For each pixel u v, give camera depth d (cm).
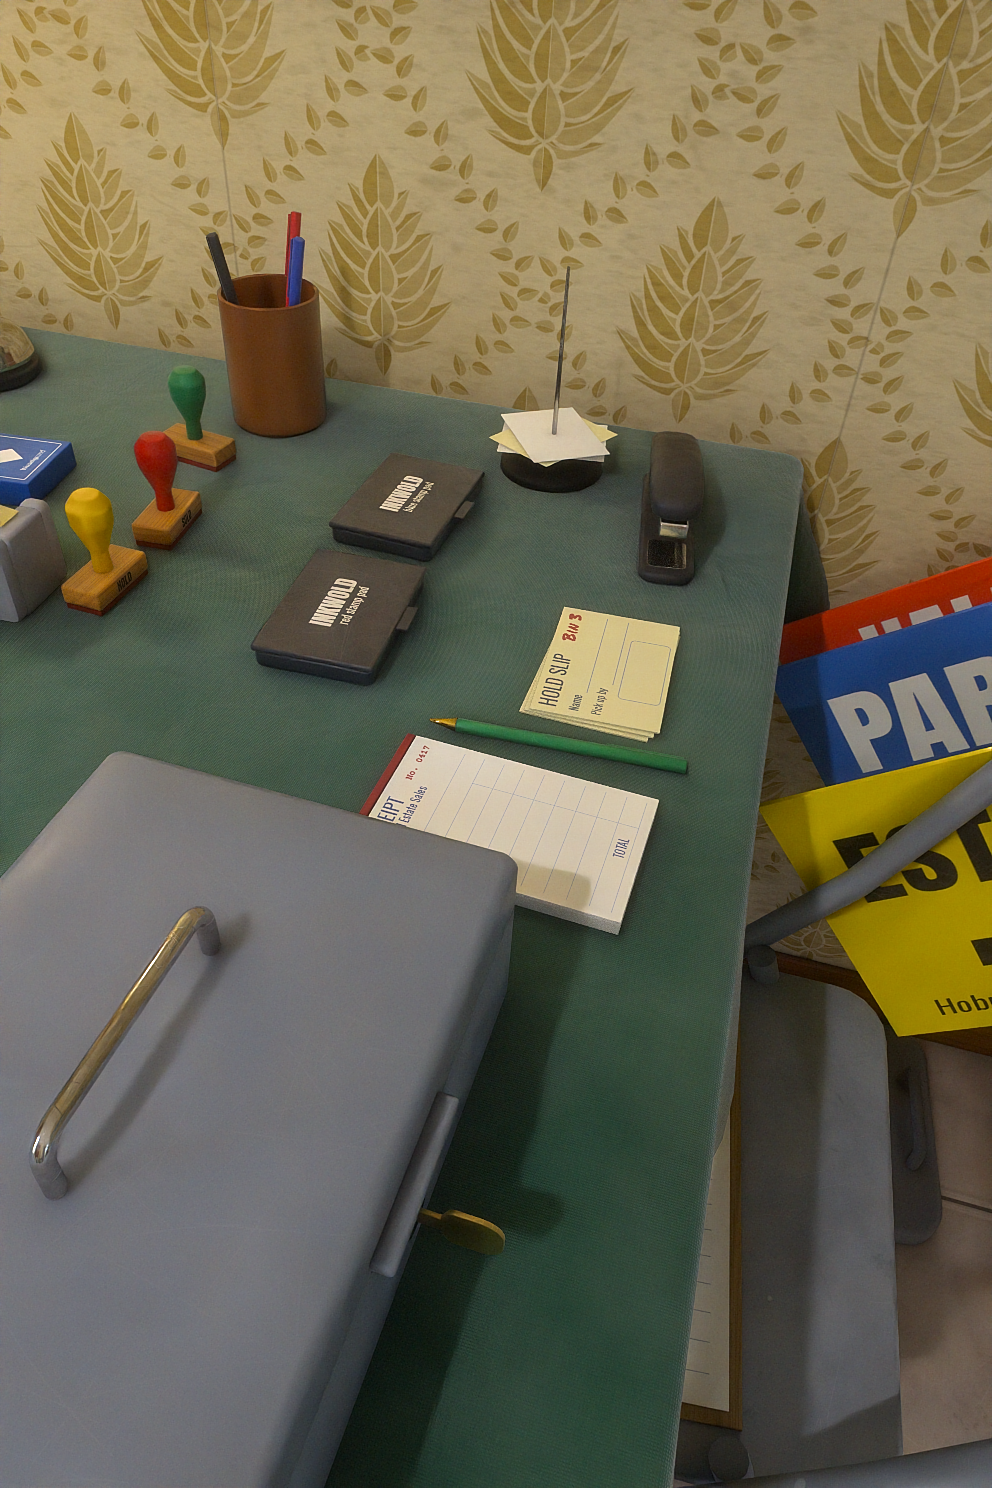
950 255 76.0
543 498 78.6
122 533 72.6
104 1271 28.8
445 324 89.5
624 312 84.8
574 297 85.1
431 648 64.6
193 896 38.4
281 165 84.7
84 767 55.7
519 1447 33.9
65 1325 27.8
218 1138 31.7
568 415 82.6
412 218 84.5
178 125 84.9
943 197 73.8
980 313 77.9
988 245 74.9
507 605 68.3
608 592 69.9
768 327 82.5
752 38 70.9
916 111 71.0
